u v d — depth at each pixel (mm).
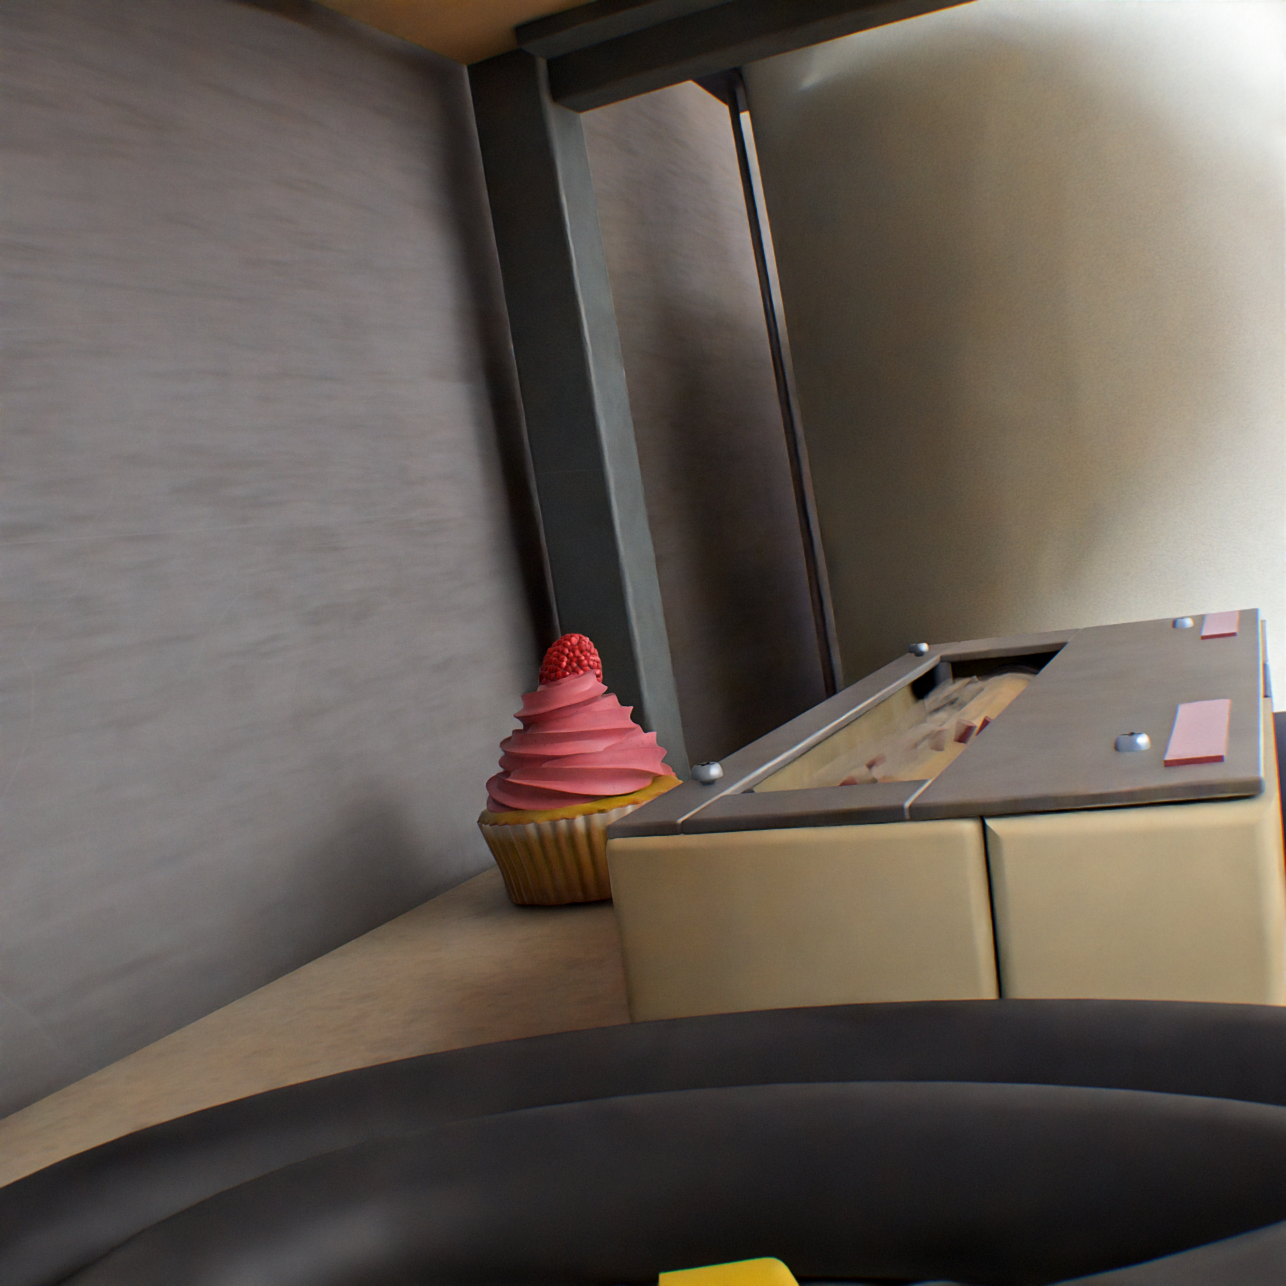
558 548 602
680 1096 207
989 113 603
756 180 974
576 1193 198
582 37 555
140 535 419
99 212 417
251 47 491
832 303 678
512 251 594
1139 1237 164
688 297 831
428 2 514
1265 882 226
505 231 594
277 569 474
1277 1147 157
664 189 820
